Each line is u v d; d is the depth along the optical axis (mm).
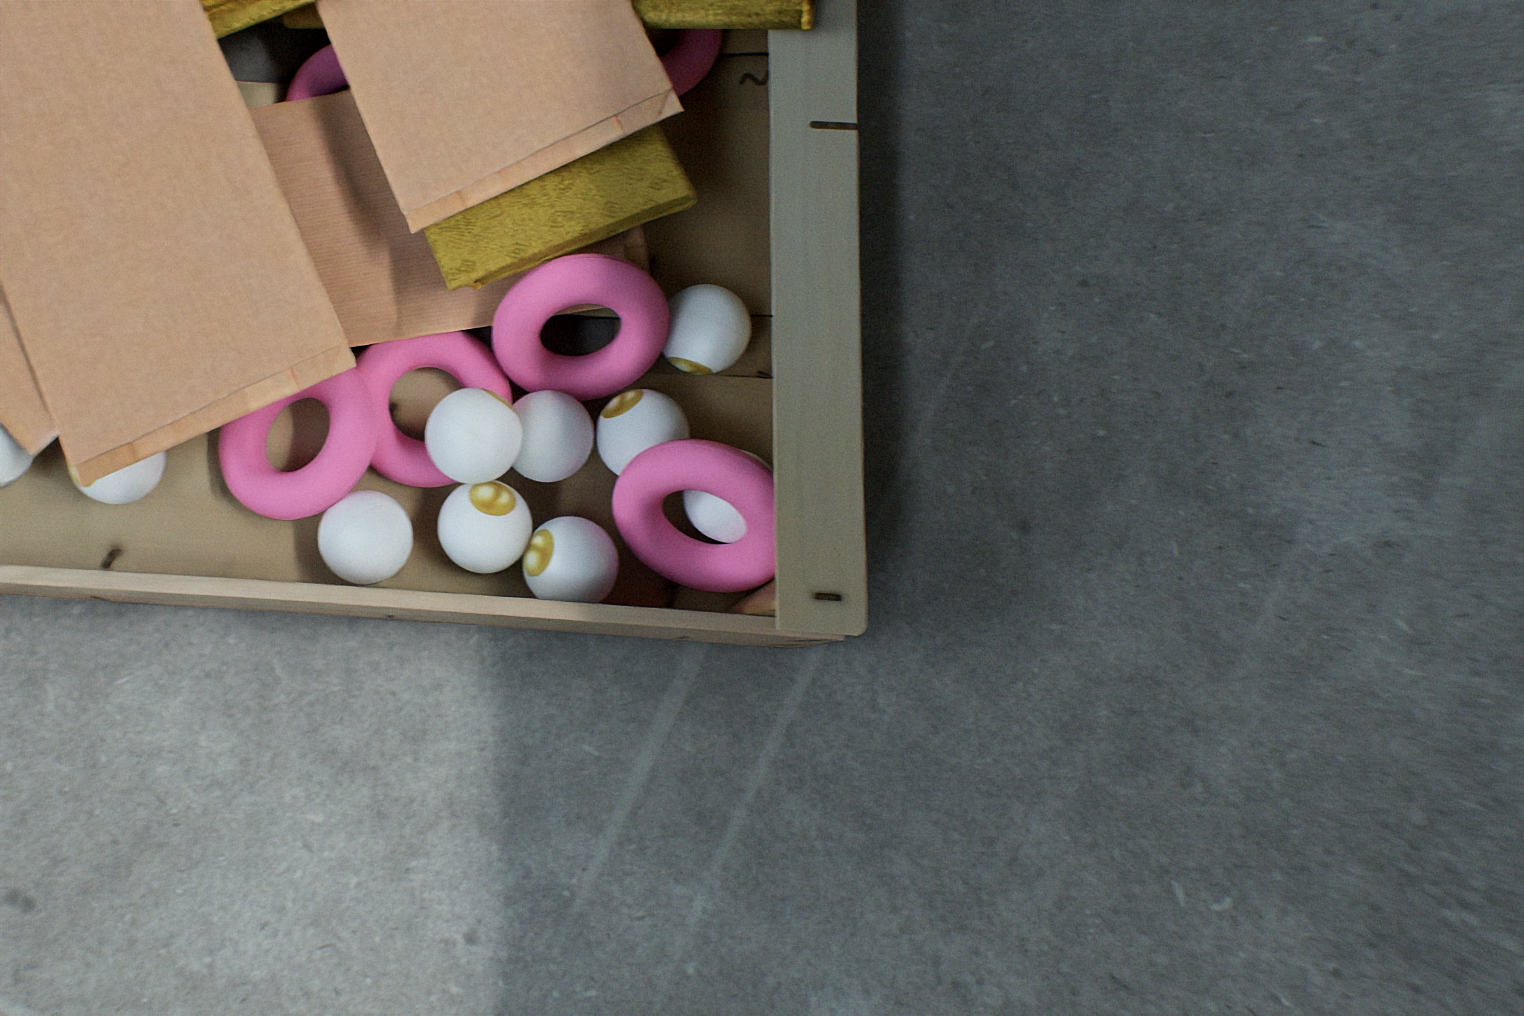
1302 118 521
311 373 432
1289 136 519
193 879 447
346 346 434
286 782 456
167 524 475
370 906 445
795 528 397
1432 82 523
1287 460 484
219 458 482
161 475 480
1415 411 489
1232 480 482
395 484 478
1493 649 467
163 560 472
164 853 450
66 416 433
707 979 437
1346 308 500
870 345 498
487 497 439
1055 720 460
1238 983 438
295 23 497
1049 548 476
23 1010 437
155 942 442
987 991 436
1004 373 494
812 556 394
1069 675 464
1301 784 454
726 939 441
